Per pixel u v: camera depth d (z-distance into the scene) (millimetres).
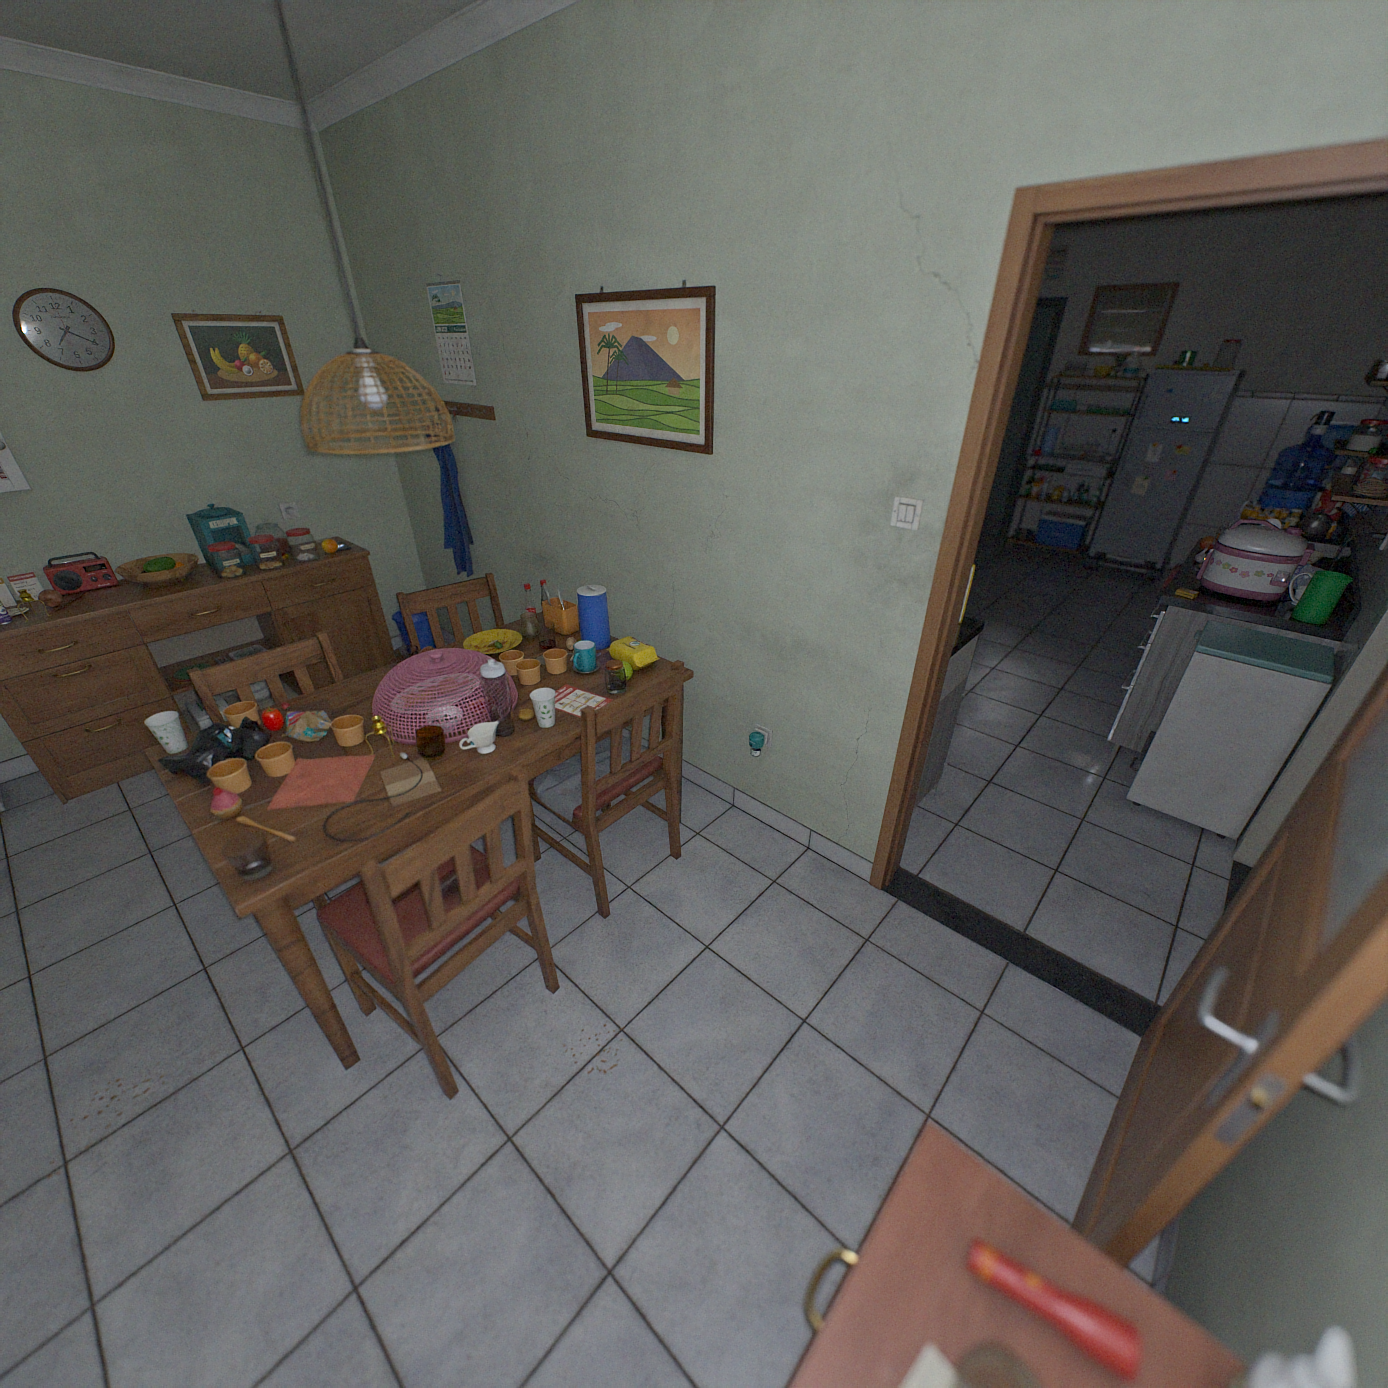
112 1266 1396
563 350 2389
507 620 3527
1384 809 1280
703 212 1787
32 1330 1305
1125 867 2442
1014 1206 838
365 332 3364
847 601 1960
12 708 2528
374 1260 1404
